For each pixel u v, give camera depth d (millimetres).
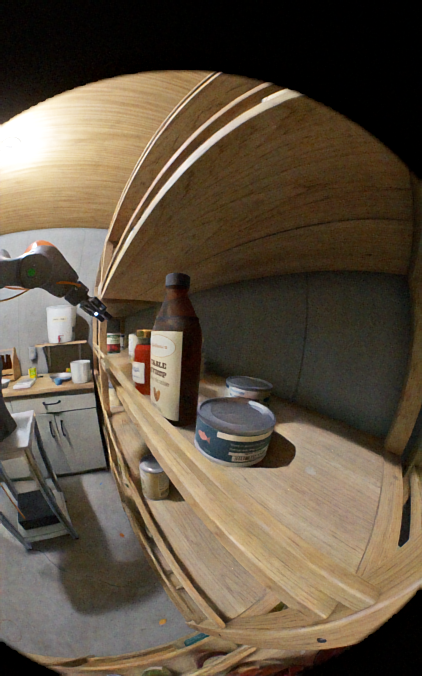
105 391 819
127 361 717
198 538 301
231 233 191
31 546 539
